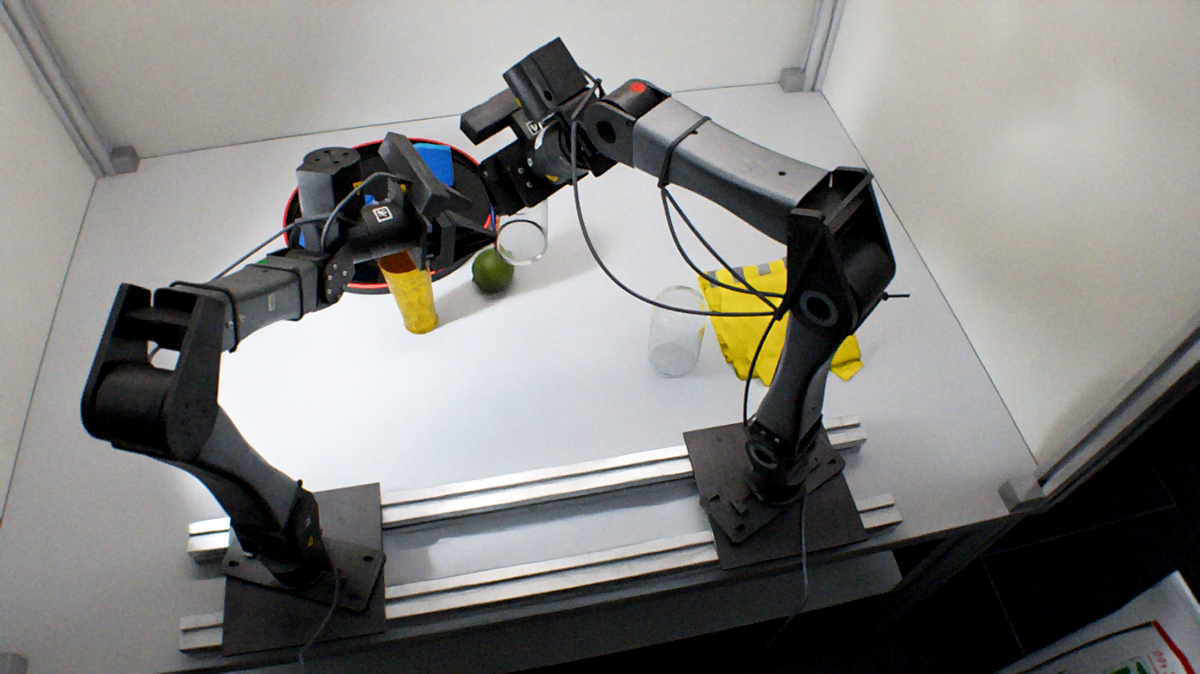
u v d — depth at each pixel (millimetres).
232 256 1210
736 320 1143
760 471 863
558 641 1358
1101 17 780
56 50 1141
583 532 948
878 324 1155
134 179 1319
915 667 1553
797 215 576
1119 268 820
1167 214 741
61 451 990
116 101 1247
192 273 1187
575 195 711
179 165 1342
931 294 1194
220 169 1335
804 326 652
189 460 567
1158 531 1738
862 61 1325
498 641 1355
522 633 1365
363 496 920
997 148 1003
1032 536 1732
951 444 1032
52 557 900
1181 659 1034
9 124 1054
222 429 604
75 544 912
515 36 1322
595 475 959
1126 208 796
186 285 595
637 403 1062
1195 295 721
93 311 1137
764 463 846
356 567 856
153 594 880
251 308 625
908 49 1175
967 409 1066
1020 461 1017
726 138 649
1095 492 1801
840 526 910
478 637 1358
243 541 782
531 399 1062
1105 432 827
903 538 950
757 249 1241
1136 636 1099
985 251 1067
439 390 1067
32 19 1079
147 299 576
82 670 821
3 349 987
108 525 930
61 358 1083
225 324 590
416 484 981
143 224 1251
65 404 1035
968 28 1017
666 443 1026
